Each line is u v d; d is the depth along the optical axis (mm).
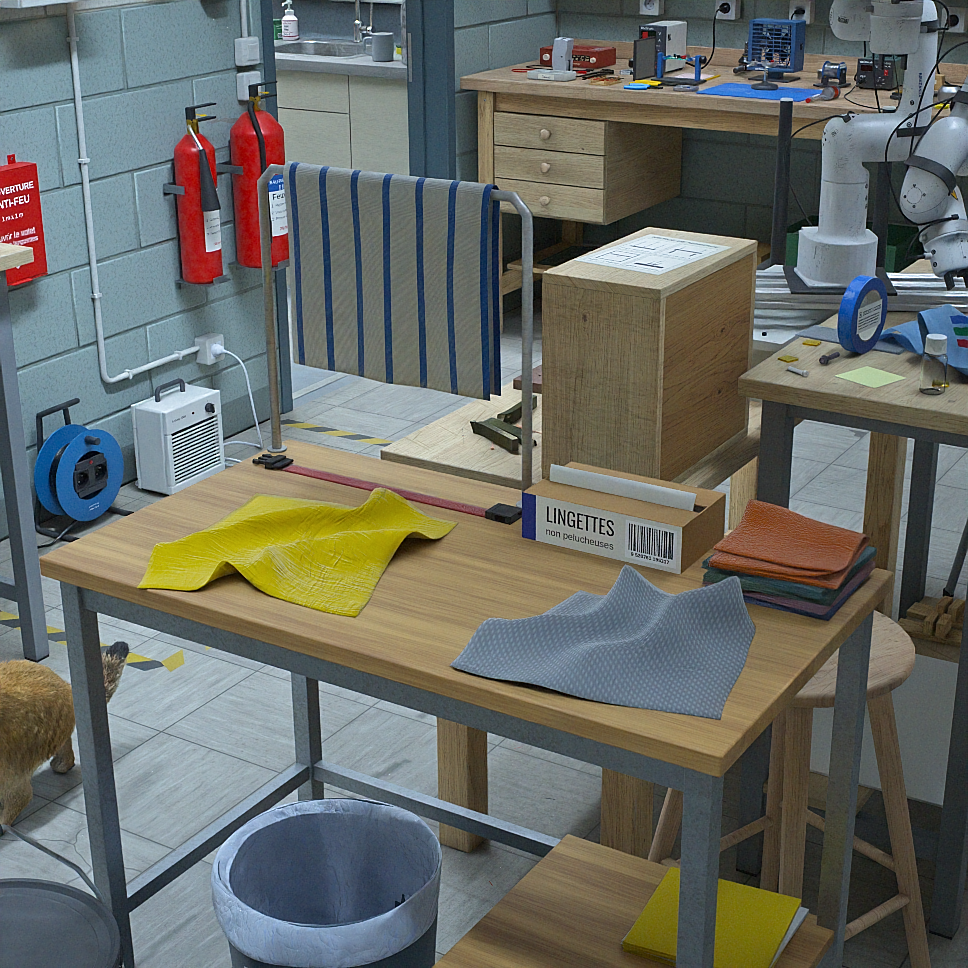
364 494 2189
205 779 3133
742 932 2074
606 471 2094
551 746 1697
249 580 1905
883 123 2755
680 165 5897
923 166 2606
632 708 1651
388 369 2178
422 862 2312
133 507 4402
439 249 2079
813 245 2825
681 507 1977
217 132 4605
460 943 2088
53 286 4186
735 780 3116
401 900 2380
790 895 2236
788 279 2875
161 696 3436
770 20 5370
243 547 2016
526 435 2107
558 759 3192
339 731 3298
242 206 4623
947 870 2620
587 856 2264
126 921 2210
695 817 1622
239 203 4627
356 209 2129
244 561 1981
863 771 2777
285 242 4692
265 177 2198
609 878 2216
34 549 3506
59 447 4215
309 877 2390
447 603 1879
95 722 2084
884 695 2292
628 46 5928
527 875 2224
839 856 2064
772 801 2582
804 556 1875
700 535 1977
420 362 2157
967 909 2735
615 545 1983
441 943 2665
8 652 3625
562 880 2212
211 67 4533
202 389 4530
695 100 5128
